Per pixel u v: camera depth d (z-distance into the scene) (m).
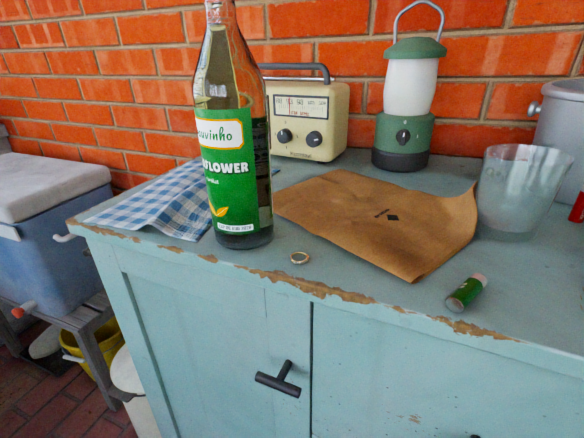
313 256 0.362
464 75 0.572
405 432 0.379
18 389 1.204
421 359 0.320
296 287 0.330
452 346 0.298
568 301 0.289
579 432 0.283
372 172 0.575
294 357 0.403
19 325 1.429
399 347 0.325
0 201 0.780
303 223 0.413
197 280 0.416
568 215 0.418
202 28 0.735
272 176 0.577
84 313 0.956
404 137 0.516
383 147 0.564
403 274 0.316
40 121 1.141
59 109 1.065
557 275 0.319
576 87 0.472
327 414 0.429
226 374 0.508
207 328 0.471
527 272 0.325
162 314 0.507
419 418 0.359
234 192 0.337
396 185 0.509
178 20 0.750
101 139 1.047
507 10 0.515
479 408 0.317
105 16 0.833
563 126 0.416
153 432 0.914
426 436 0.367
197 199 0.470
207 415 0.605
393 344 0.326
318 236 0.398
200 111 0.308
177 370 0.573
